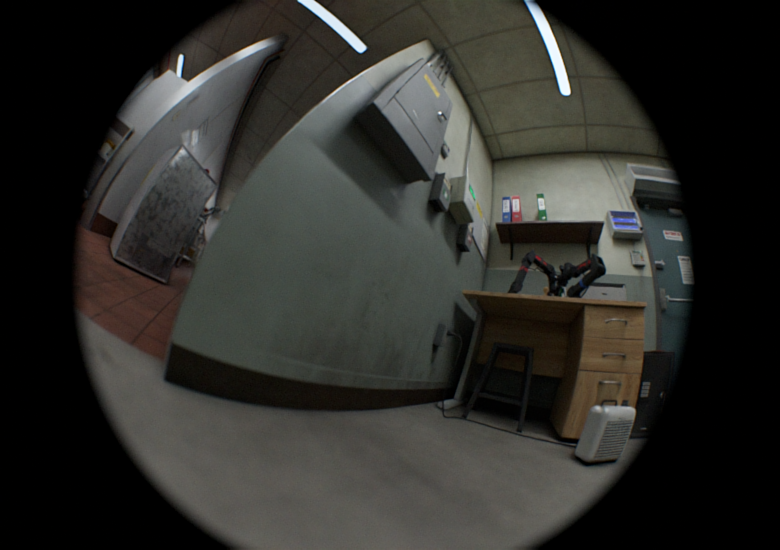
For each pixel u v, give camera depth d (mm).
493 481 292
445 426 718
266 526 88
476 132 1799
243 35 952
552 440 549
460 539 115
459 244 1258
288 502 150
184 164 796
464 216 1132
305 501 165
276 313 458
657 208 662
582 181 1366
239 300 388
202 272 323
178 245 965
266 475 187
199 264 317
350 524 142
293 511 135
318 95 2071
